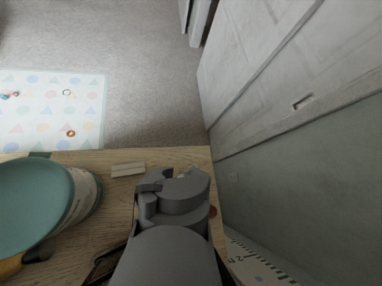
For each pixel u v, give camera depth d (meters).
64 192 0.179
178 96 1.546
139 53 1.657
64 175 0.186
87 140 1.169
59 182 0.183
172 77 1.629
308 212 0.452
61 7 1.662
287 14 0.515
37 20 1.519
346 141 0.356
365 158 0.324
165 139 1.328
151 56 1.680
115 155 0.331
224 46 0.998
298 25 0.491
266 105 0.682
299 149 0.475
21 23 1.462
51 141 1.109
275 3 0.573
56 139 1.122
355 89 0.327
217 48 1.111
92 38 1.589
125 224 0.286
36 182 0.178
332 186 0.387
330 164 0.391
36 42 1.417
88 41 1.562
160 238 0.068
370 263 0.321
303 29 0.496
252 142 0.691
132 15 1.879
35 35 1.445
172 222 0.086
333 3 0.411
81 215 0.227
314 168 0.431
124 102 1.379
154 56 1.690
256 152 0.685
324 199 0.407
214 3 1.748
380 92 0.299
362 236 0.333
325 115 0.397
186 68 1.730
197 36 1.767
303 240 0.471
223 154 1.006
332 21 0.415
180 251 0.062
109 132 1.240
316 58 0.463
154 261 0.056
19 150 1.042
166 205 0.093
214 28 1.152
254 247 0.660
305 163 0.457
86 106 1.274
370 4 0.341
